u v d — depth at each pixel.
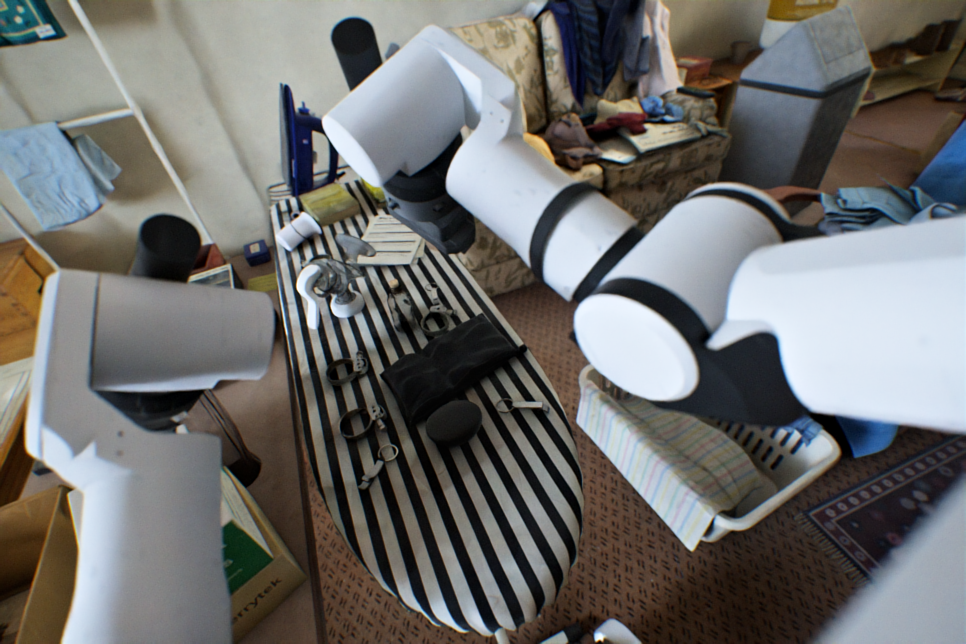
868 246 0.197
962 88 3.113
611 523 1.285
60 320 0.239
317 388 0.734
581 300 0.315
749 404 0.225
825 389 0.207
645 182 1.966
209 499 0.254
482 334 0.727
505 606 0.473
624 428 1.219
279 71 2.044
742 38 2.703
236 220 2.370
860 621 0.062
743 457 1.220
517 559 0.506
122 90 1.713
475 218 1.774
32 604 0.443
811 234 0.251
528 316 1.971
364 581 1.248
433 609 0.482
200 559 0.237
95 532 0.224
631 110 2.039
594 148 1.932
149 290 0.274
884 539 1.168
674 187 2.073
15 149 1.688
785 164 2.033
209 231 2.354
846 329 0.188
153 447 0.241
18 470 0.836
